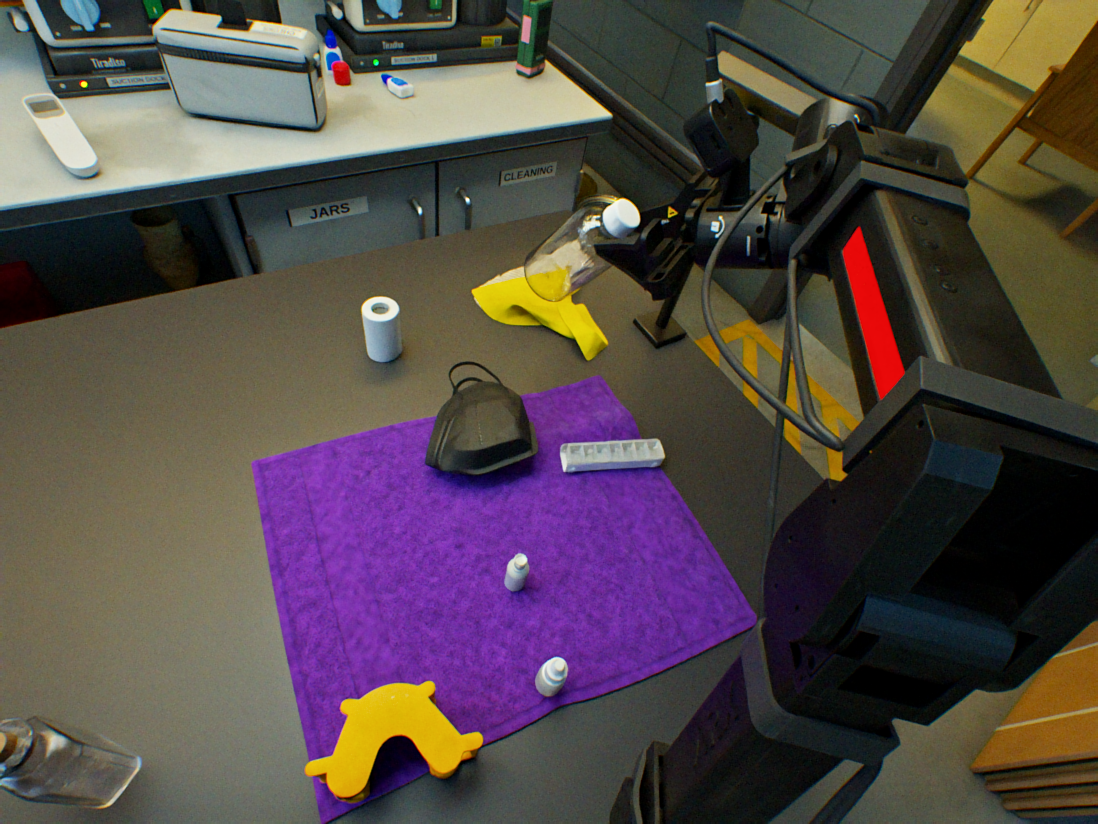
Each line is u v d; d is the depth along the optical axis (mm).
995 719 1377
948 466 172
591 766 492
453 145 906
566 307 838
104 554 534
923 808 1232
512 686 517
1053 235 3040
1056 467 177
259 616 523
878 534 187
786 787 293
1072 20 3777
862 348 258
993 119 4013
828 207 315
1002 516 203
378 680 503
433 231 1055
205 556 548
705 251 449
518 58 1058
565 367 778
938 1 1363
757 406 1898
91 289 1079
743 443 746
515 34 1096
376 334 691
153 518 562
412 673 510
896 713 234
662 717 525
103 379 650
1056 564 210
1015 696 1421
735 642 580
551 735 502
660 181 2349
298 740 470
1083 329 2516
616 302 881
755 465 726
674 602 591
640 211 524
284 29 761
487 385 667
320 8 1123
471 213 1025
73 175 697
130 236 1183
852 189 295
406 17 968
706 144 400
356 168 845
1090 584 186
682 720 526
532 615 559
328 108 892
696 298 2205
